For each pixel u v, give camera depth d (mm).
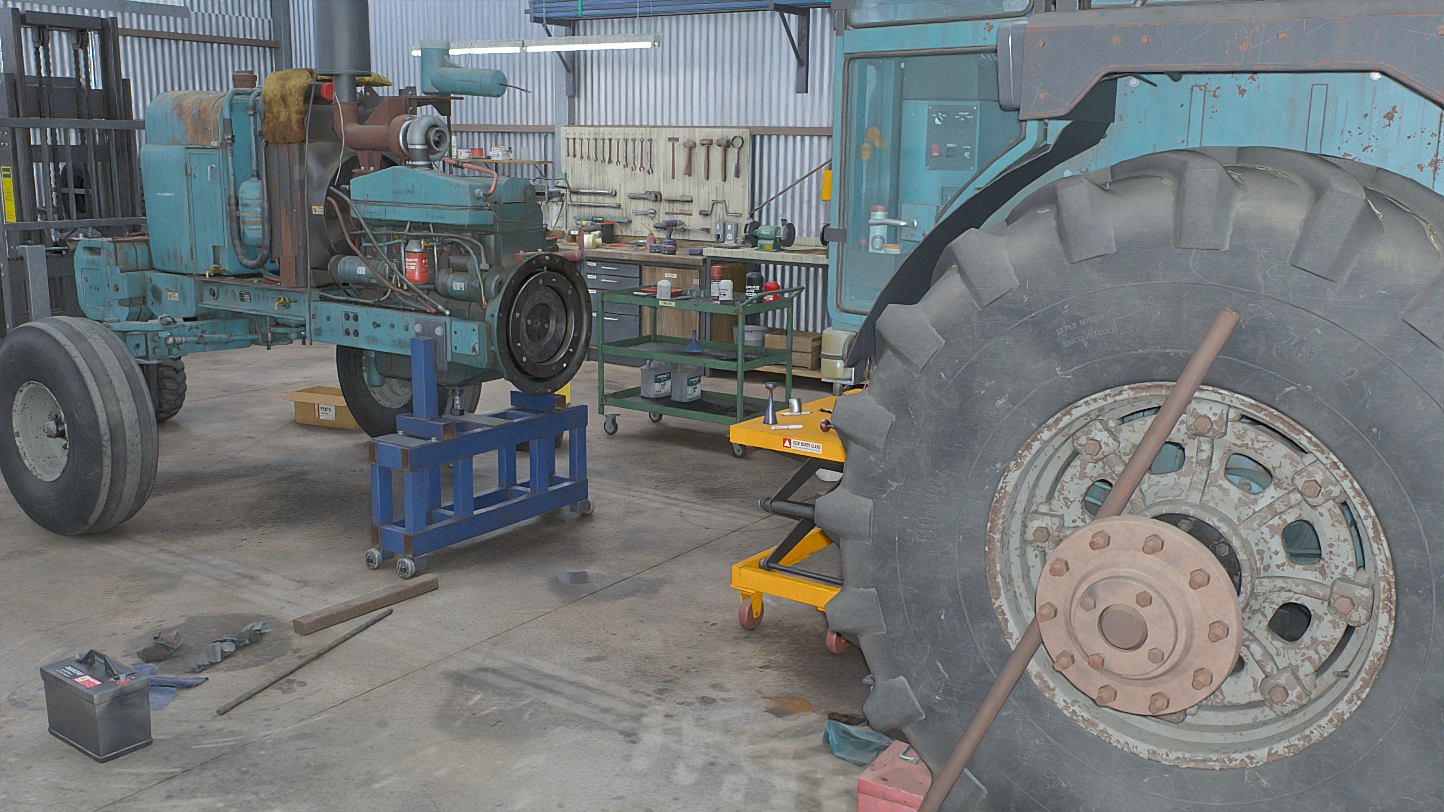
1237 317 2487
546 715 4029
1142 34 2594
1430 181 2938
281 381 9407
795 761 3754
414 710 4050
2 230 6729
